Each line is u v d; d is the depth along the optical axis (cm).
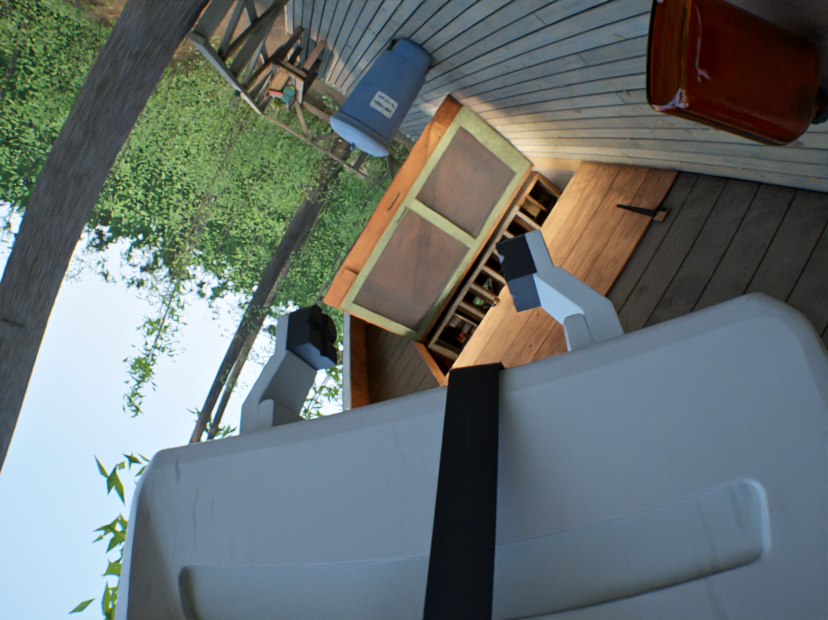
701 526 6.9
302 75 383.5
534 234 12.9
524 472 8.6
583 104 225.0
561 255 280.5
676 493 7.3
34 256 171.3
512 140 366.2
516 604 7.4
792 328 7.8
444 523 7.8
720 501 7.0
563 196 308.1
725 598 5.9
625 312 217.0
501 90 275.5
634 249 228.7
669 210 217.9
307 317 14.4
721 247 181.2
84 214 185.2
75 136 164.3
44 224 169.5
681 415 8.0
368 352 496.2
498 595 7.6
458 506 8.0
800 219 149.9
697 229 197.6
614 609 6.6
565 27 165.4
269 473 10.6
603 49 164.2
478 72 268.1
